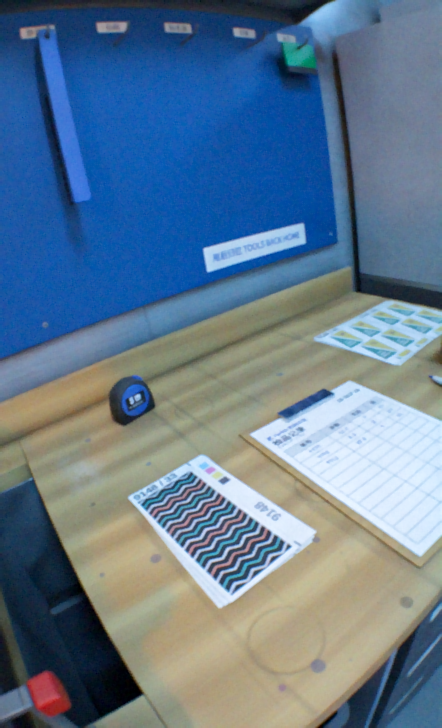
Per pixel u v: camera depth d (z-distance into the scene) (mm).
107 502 503
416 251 954
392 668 434
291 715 242
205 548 413
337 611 320
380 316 918
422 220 906
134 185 712
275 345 867
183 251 809
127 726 245
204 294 884
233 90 768
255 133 829
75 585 874
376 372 693
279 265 988
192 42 685
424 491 423
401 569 345
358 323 901
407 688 531
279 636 309
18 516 619
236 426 619
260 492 482
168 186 751
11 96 541
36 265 650
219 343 892
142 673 290
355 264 1160
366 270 1110
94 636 781
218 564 391
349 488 454
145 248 760
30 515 632
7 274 625
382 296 1097
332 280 1056
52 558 676
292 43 777
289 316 995
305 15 787
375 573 348
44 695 184
